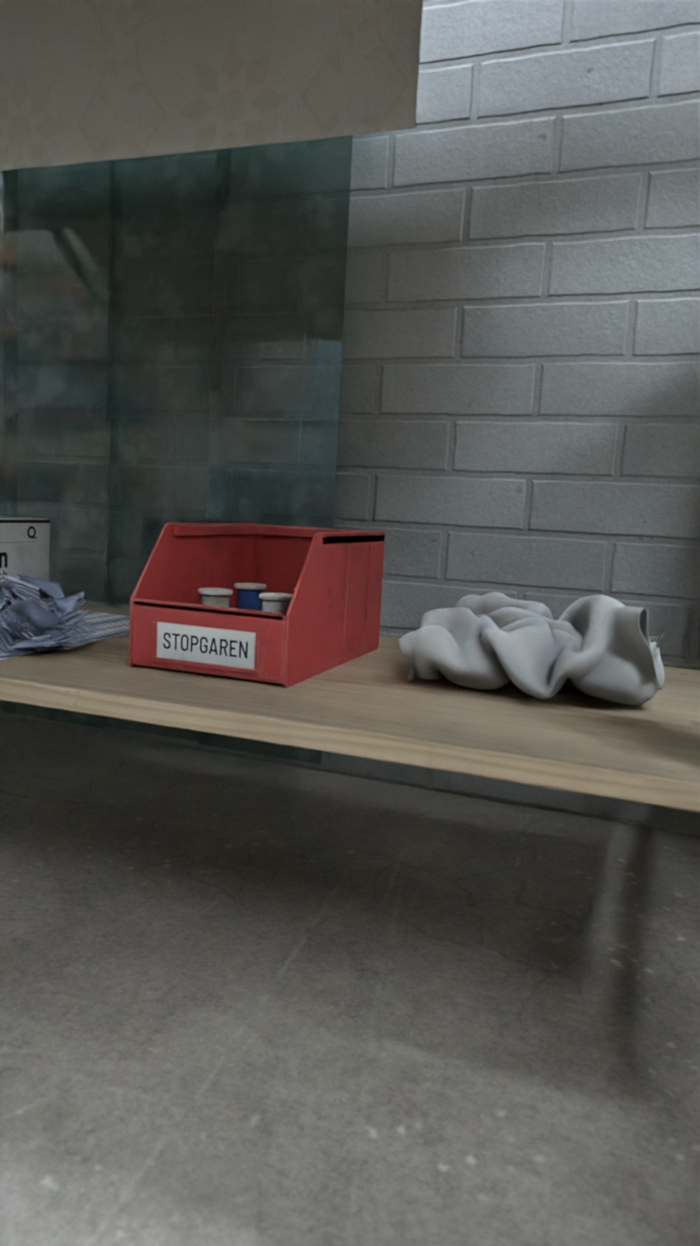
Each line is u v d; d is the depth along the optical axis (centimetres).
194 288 129.4
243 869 93.9
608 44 106.4
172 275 130.5
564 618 80.3
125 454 136.5
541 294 111.8
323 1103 58.2
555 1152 55.0
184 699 63.8
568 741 57.6
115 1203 49.4
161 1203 49.5
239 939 79.0
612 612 67.5
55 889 87.1
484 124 112.4
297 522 127.1
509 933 82.8
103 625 97.0
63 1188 50.2
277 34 103.1
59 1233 47.3
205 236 128.0
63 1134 54.3
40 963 73.5
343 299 121.3
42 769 124.1
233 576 90.4
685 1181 53.3
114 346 135.3
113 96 111.7
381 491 122.0
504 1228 49.0
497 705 67.3
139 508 136.5
